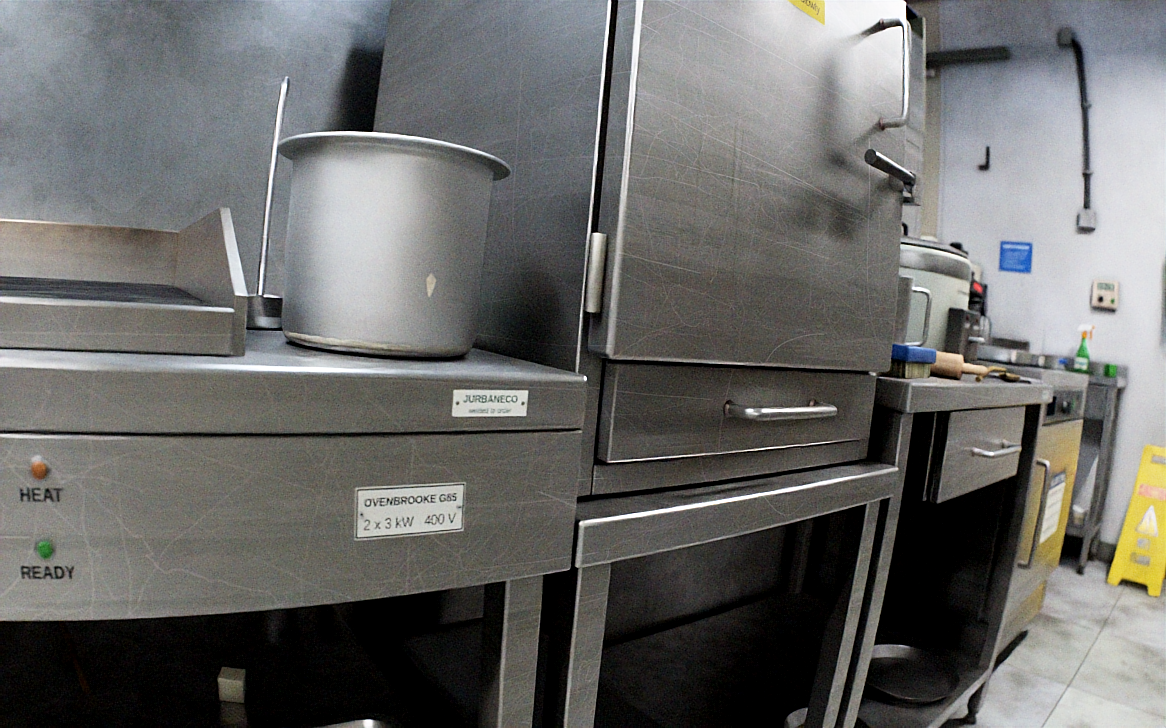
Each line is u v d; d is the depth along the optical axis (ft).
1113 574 8.284
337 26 3.575
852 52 2.501
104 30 2.770
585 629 1.993
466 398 1.610
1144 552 7.965
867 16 2.560
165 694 2.277
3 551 0.995
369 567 1.509
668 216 1.973
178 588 1.237
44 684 2.038
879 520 3.164
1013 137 10.870
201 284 1.980
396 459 1.526
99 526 1.126
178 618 2.892
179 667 2.493
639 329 1.951
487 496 1.684
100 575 1.130
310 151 1.652
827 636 3.093
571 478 1.836
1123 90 8.984
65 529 1.080
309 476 1.403
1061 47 9.889
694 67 1.976
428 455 1.574
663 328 2.007
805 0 2.282
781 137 2.259
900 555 6.047
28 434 1.025
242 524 1.318
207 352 1.348
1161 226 8.612
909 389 3.015
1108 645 6.283
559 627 2.023
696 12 1.959
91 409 1.099
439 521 1.608
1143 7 8.417
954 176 11.930
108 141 2.894
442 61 2.816
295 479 1.384
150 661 2.467
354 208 1.619
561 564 1.849
